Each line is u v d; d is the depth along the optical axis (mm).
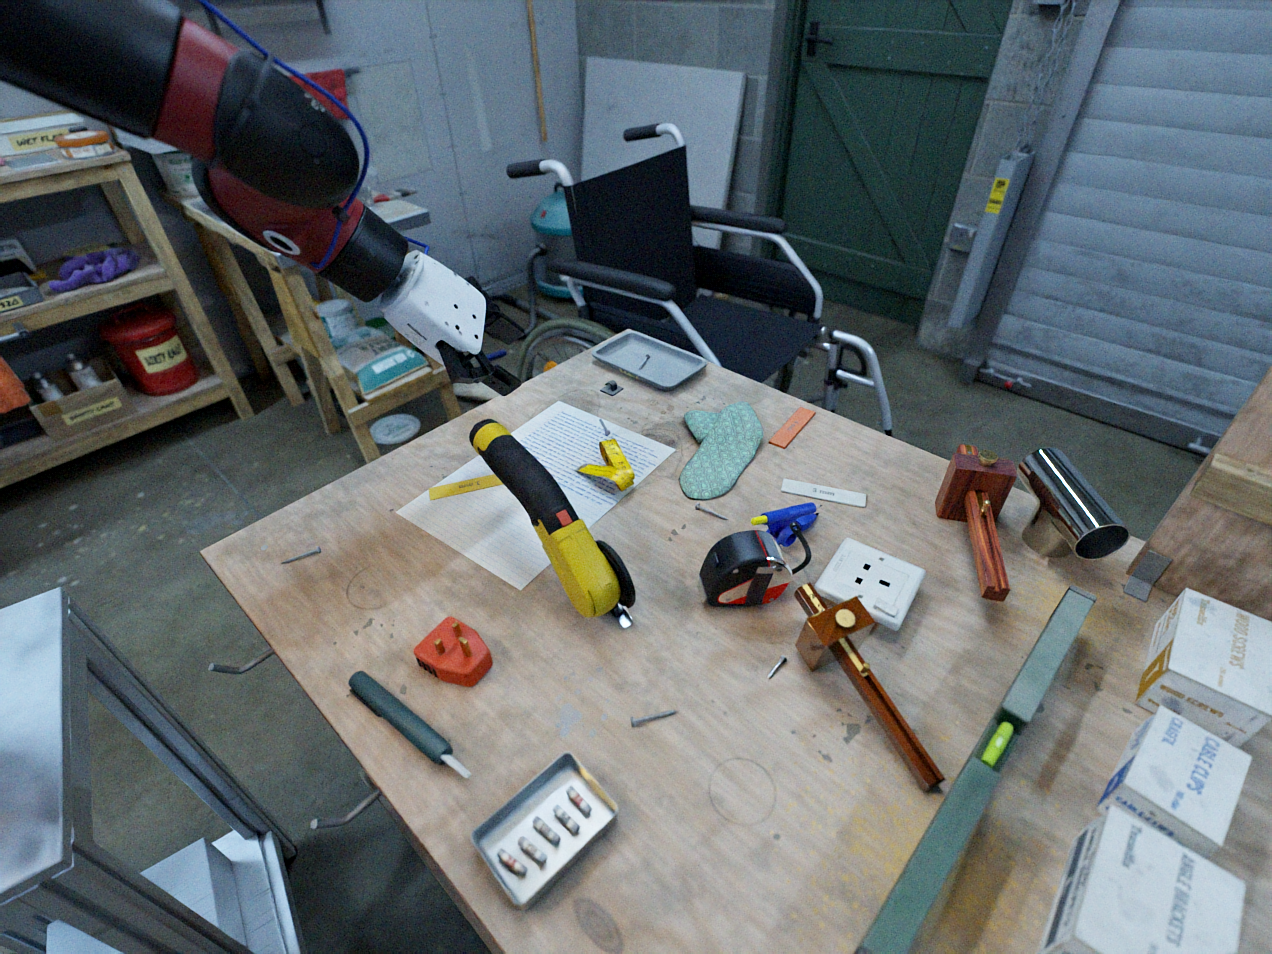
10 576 1787
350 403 1997
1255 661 526
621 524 746
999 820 488
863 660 556
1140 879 403
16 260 1909
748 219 1723
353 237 601
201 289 2343
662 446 858
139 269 1988
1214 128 1716
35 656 676
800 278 1716
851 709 561
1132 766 472
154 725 885
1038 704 508
